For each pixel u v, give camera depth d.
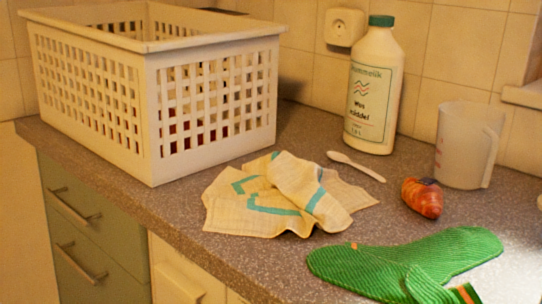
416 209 0.802
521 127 0.951
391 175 0.941
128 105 0.854
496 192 0.886
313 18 1.244
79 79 0.969
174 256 0.889
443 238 0.736
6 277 1.288
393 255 0.693
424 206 0.787
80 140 1.039
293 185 0.808
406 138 1.122
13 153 1.208
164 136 0.853
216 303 0.825
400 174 0.946
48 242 1.344
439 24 1.016
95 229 1.089
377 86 0.975
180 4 1.410
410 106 1.110
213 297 0.827
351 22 1.115
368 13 1.128
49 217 1.297
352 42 1.132
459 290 0.599
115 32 1.238
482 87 0.985
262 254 0.694
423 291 0.596
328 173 0.901
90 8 1.176
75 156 0.987
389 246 0.715
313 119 1.226
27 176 1.249
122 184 0.880
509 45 0.930
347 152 1.039
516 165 0.975
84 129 1.011
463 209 0.826
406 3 1.056
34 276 1.344
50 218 1.293
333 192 0.866
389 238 0.740
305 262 0.679
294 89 1.351
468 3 0.964
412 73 1.087
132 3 1.248
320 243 0.723
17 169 1.226
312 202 0.778
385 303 0.603
